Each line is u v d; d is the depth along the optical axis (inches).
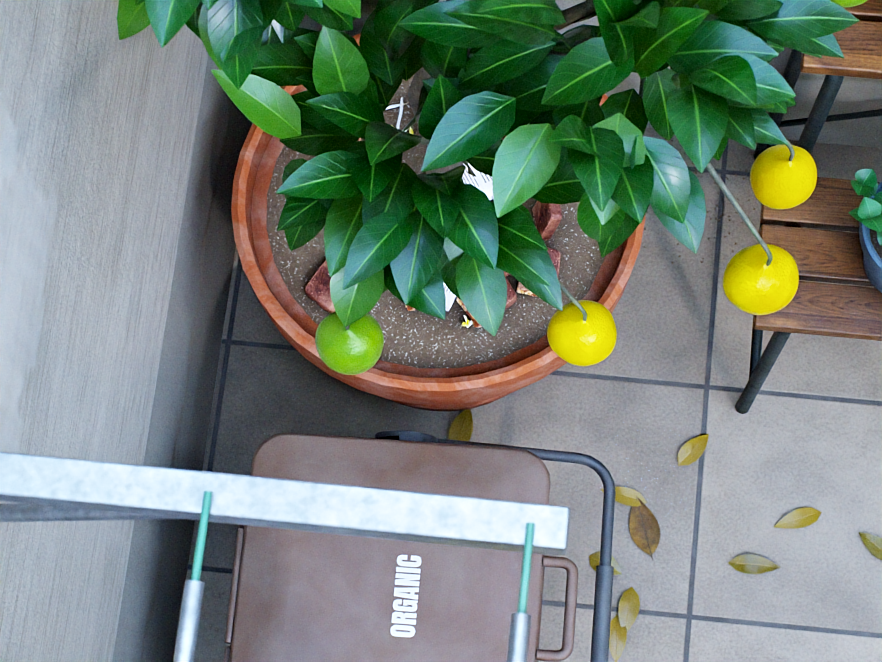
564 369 109.06
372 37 61.88
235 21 52.93
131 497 41.90
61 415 74.09
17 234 65.36
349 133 61.75
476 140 56.07
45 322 70.26
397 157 59.24
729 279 60.68
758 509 106.69
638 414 108.28
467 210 58.58
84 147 73.38
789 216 93.08
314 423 108.41
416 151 96.08
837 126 110.12
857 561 105.81
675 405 108.39
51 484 42.01
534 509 41.70
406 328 93.58
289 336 92.84
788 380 108.70
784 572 105.70
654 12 51.24
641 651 104.63
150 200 86.43
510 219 58.73
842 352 109.10
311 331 93.68
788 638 104.71
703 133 52.08
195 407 103.50
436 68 59.15
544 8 52.32
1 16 60.95
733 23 58.67
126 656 91.65
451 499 41.79
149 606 96.18
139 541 91.93
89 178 74.67
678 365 109.03
